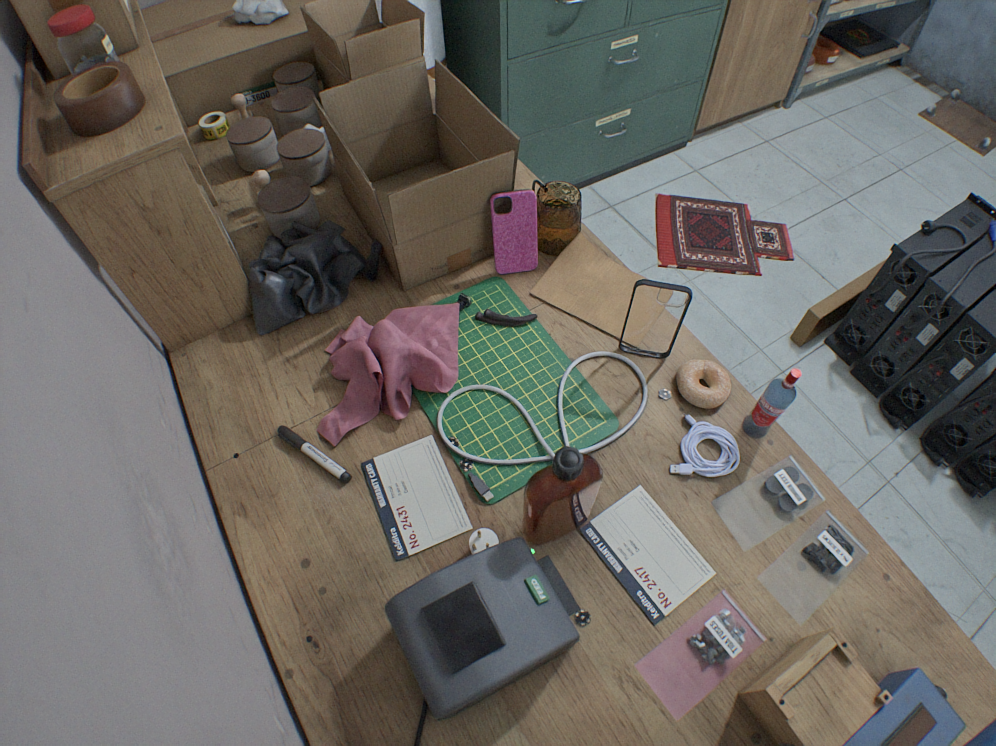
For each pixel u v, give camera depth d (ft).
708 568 2.354
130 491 1.749
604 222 7.619
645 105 7.351
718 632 2.147
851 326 6.258
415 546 2.412
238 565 2.359
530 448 2.671
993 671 2.059
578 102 6.686
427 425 2.748
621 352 2.988
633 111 7.317
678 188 8.038
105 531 1.451
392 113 3.434
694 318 6.708
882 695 1.802
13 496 1.101
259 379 2.891
